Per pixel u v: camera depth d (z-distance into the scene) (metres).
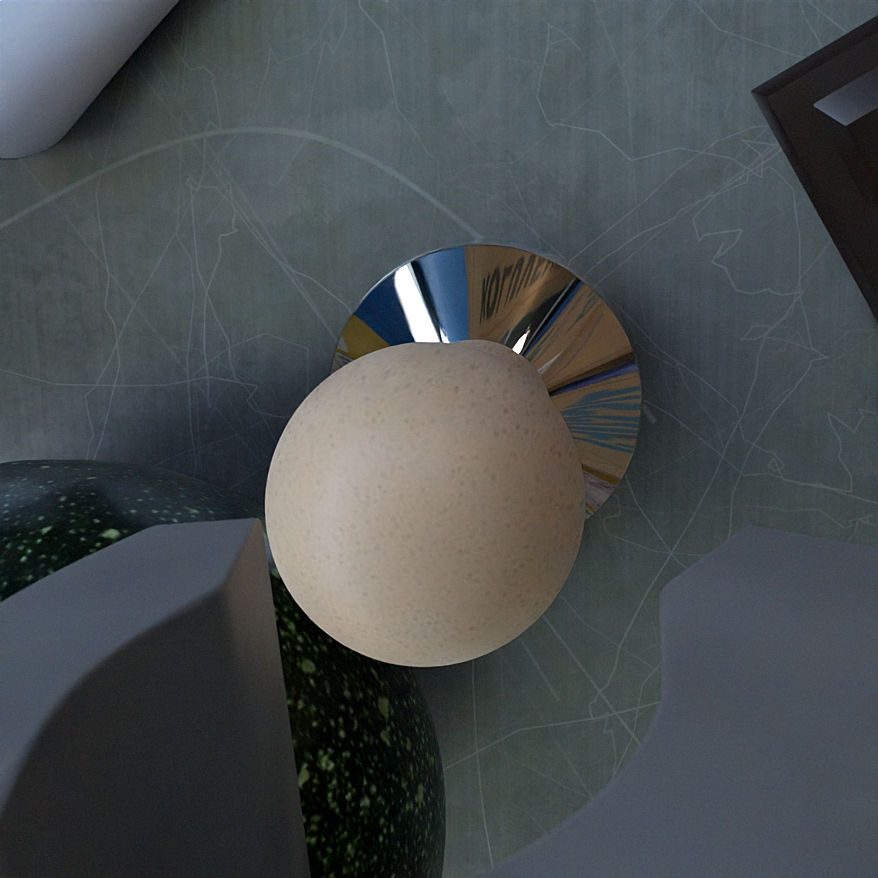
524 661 0.298
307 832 0.207
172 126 0.285
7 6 0.259
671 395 0.283
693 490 0.286
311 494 0.192
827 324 0.276
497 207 0.280
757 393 0.280
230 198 0.286
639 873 0.093
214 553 0.151
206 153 0.285
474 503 0.188
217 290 0.290
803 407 0.280
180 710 0.135
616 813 0.098
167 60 0.282
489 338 0.265
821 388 0.279
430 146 0.279
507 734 0.301
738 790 0.100
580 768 0.301
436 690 0.301
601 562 0.291
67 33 0.260
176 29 0.281
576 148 0.275
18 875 0.106
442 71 0.276
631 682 0.296
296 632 0.221
